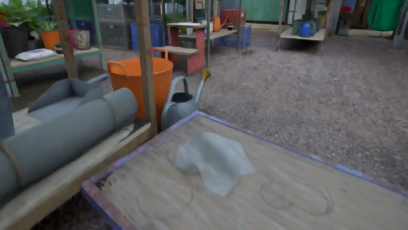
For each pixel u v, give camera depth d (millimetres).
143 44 735
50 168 560
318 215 496
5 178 464
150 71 780
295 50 3538
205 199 533
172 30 2448
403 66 2686
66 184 560
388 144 1166
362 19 7182
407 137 1224
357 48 3767
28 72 2269
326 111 1517
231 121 1377
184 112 1033
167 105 981
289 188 568
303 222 479
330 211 506
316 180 595
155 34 2953
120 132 762
